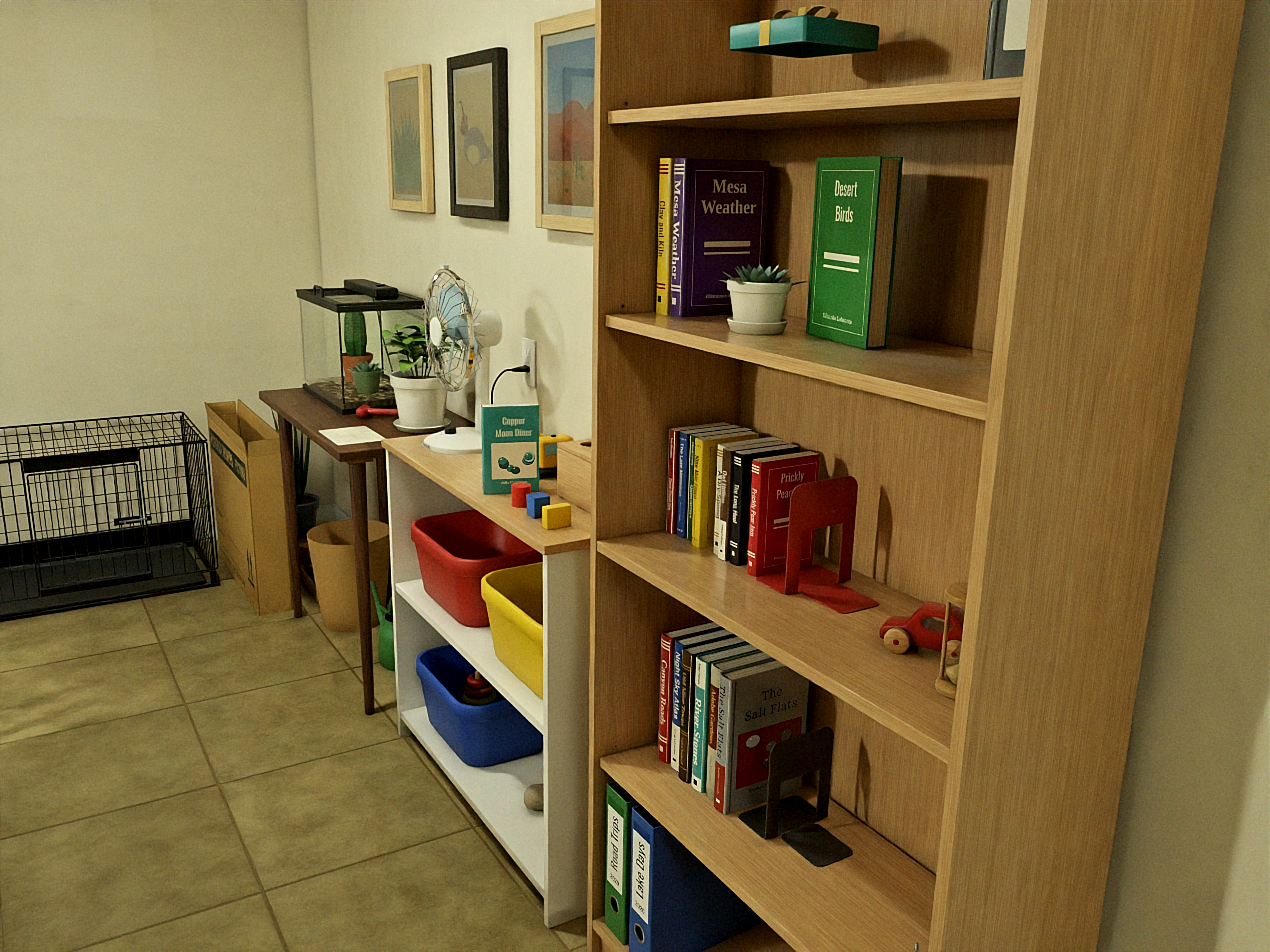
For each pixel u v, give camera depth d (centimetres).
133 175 374.0
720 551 167.8
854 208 135.6
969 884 117.3
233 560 376.4
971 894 117.9
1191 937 127.4
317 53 384.7
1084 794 125.0
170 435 400.6
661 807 172.3
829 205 141.2
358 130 355.8
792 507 150.6
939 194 141.3
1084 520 112.4
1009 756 115.5
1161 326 111.3
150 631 334.6
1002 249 133.7
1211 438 117.9
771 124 151.9
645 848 177.2
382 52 327.3
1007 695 112.7
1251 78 109.6
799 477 160.8
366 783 253.5
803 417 170.7
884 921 146.7
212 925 204.9
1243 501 115.7
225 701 291.4
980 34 132.6
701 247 163.6
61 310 372.4
